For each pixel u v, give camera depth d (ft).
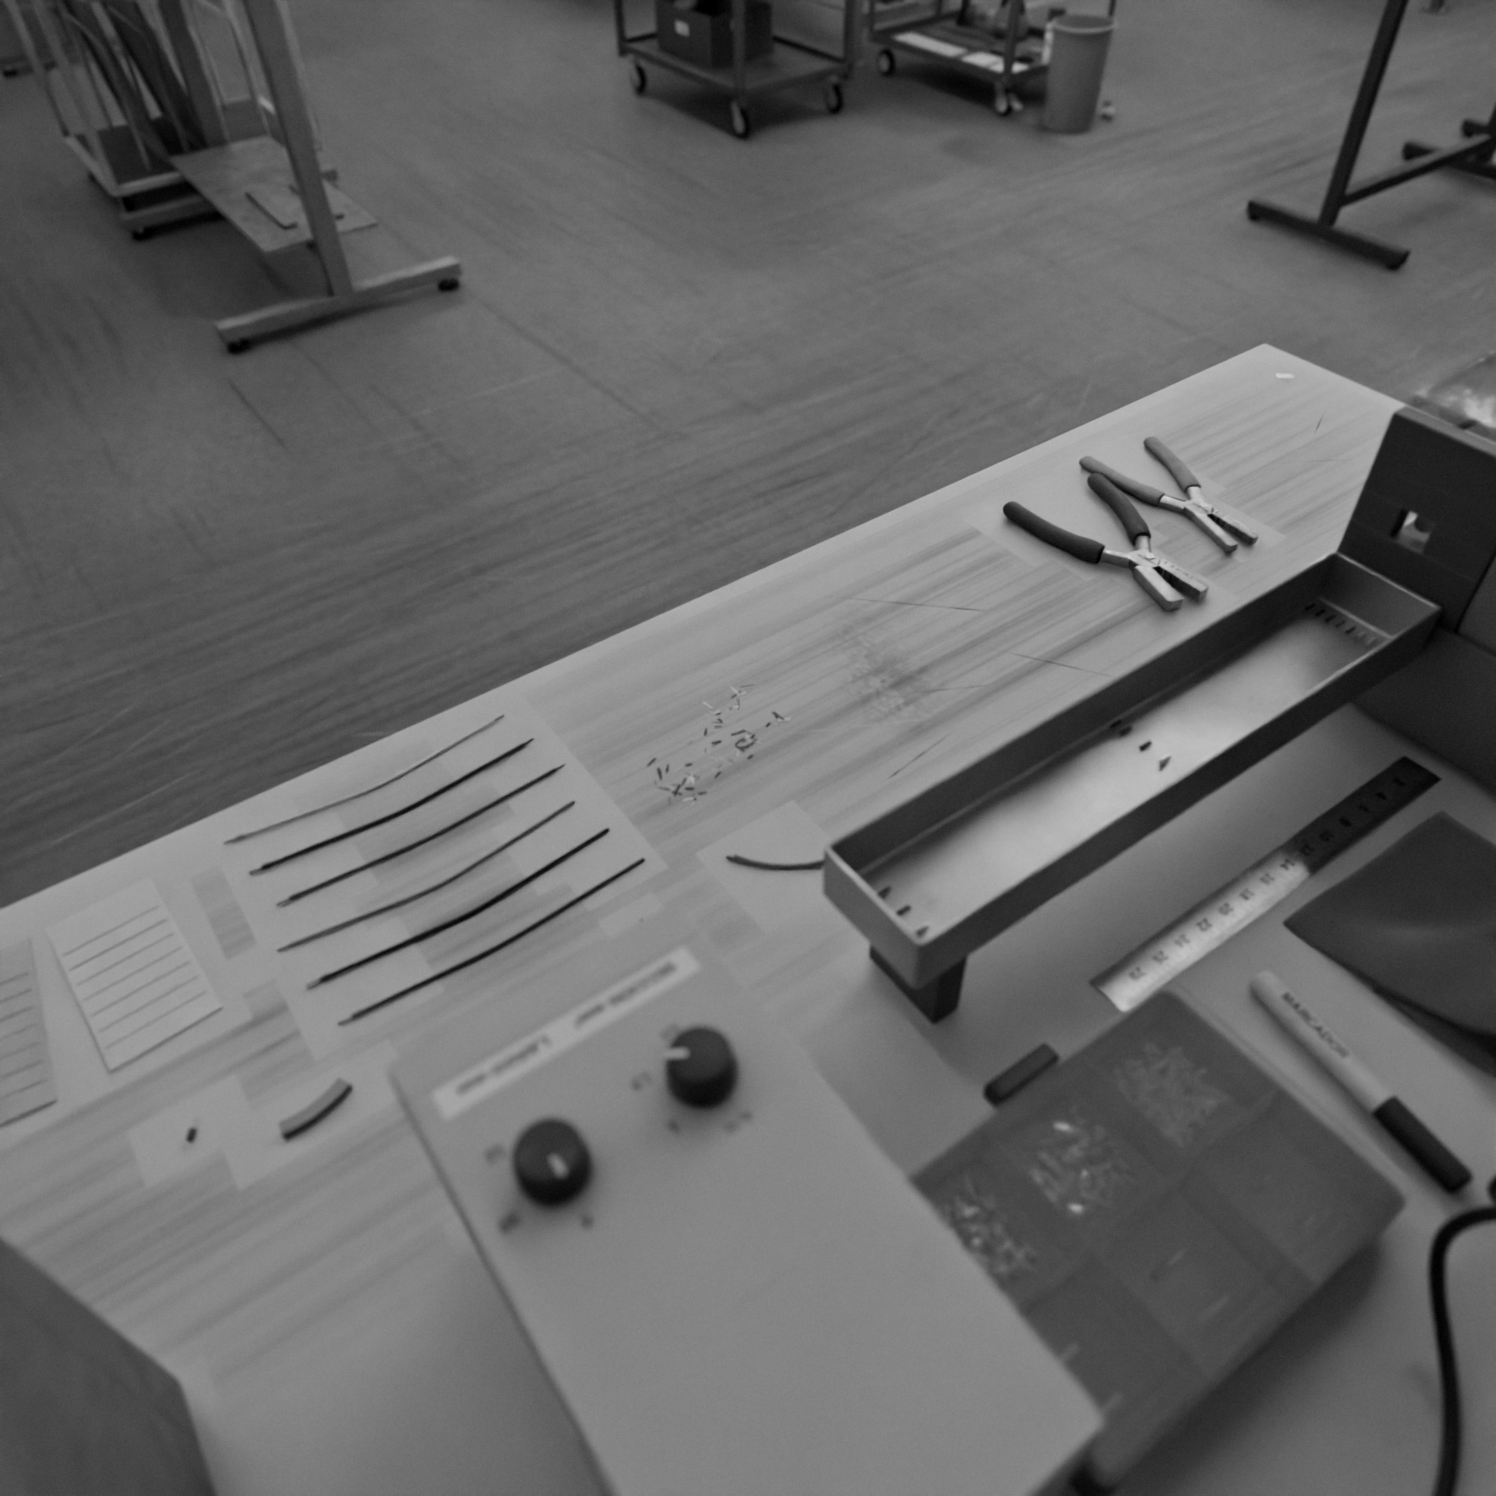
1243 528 3.193
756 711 2.777
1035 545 3.217
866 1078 2.086
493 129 15.002
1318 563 2.501
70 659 7.654
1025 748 2.197
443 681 7.387
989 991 2.207
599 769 2.656
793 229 12.384
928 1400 1.224
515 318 11.067
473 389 10.101
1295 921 2.293
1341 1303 1.790
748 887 2.402
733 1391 1.236
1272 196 12.612
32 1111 2.086
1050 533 3.184
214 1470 1.676
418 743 2.735
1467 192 12.516
